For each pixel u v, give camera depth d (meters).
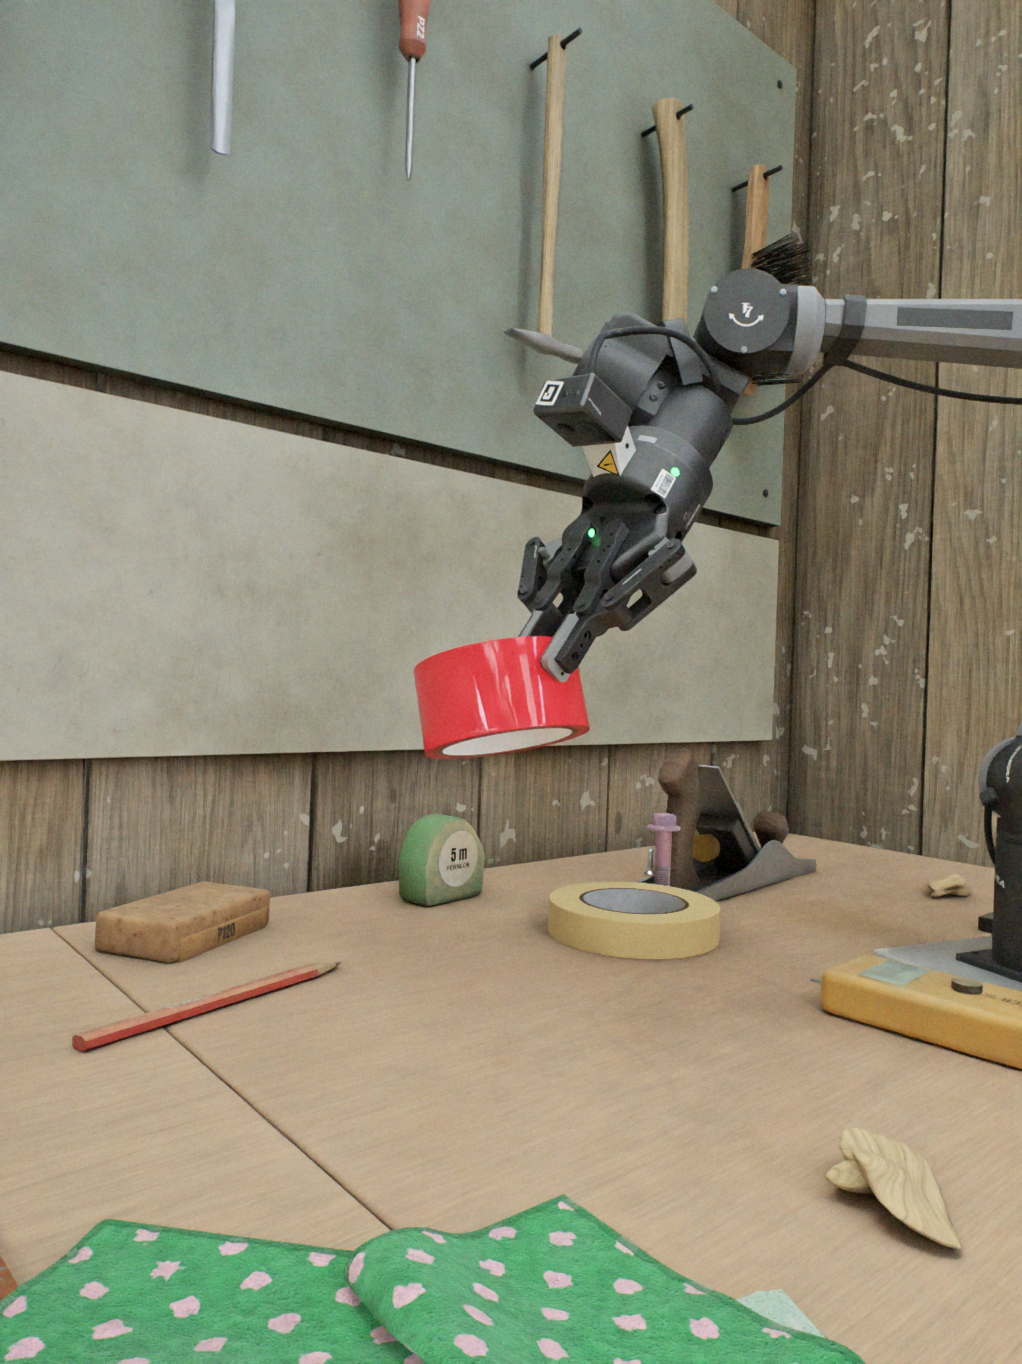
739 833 0.861
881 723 1.231
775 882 0.898
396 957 0.620
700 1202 0.338
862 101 1.276
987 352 0.602
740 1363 0.246
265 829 0.814
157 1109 0.395
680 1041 0.490
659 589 0.544
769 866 0.887
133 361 0.711
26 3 0.657
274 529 0.792
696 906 0.687
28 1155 0.354
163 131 0.722
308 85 0.801
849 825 1.263
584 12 1.012
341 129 0.822
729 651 1.212
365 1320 0.266
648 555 0.571
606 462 0.573
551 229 0.927
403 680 0.881
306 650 0.814
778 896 0.843
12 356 0.676
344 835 0.866
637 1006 0.542
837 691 1.282
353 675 0.846
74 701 0.691
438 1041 0.479
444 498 0.908
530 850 1.019
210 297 0.749
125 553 0.712
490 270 0.936
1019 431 1.107
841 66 1.302
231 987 0.530
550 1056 0.465
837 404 1.293
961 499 1.158
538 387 0.981
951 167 1.178
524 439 0.970
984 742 1.129
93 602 0.698
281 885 0.826
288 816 0.828
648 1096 0.423
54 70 0.670
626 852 1.038
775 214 1.253
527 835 1.016
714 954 0.653
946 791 1.163
